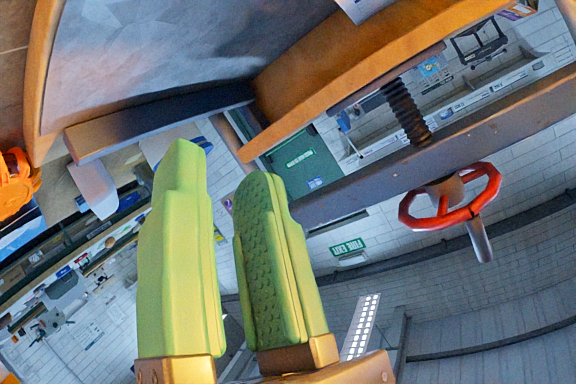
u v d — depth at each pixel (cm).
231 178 322.3
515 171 183.4
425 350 255.9
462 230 227.5
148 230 7.3
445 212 22.1
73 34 9.0
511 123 18.1
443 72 179.4
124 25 11.3
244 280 10.0
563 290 183.6
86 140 16.5
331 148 250.8
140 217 176.1
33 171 17.3
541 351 154.3
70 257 123.9
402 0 24.9
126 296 357.2
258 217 10.6
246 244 10.7
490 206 205.9
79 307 293.0
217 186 339.2
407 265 251.2
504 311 225.9
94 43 10.8
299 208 31.7
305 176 296.7
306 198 33.2
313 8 24.3
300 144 281.8
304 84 34.8
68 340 258.4
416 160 23.4
